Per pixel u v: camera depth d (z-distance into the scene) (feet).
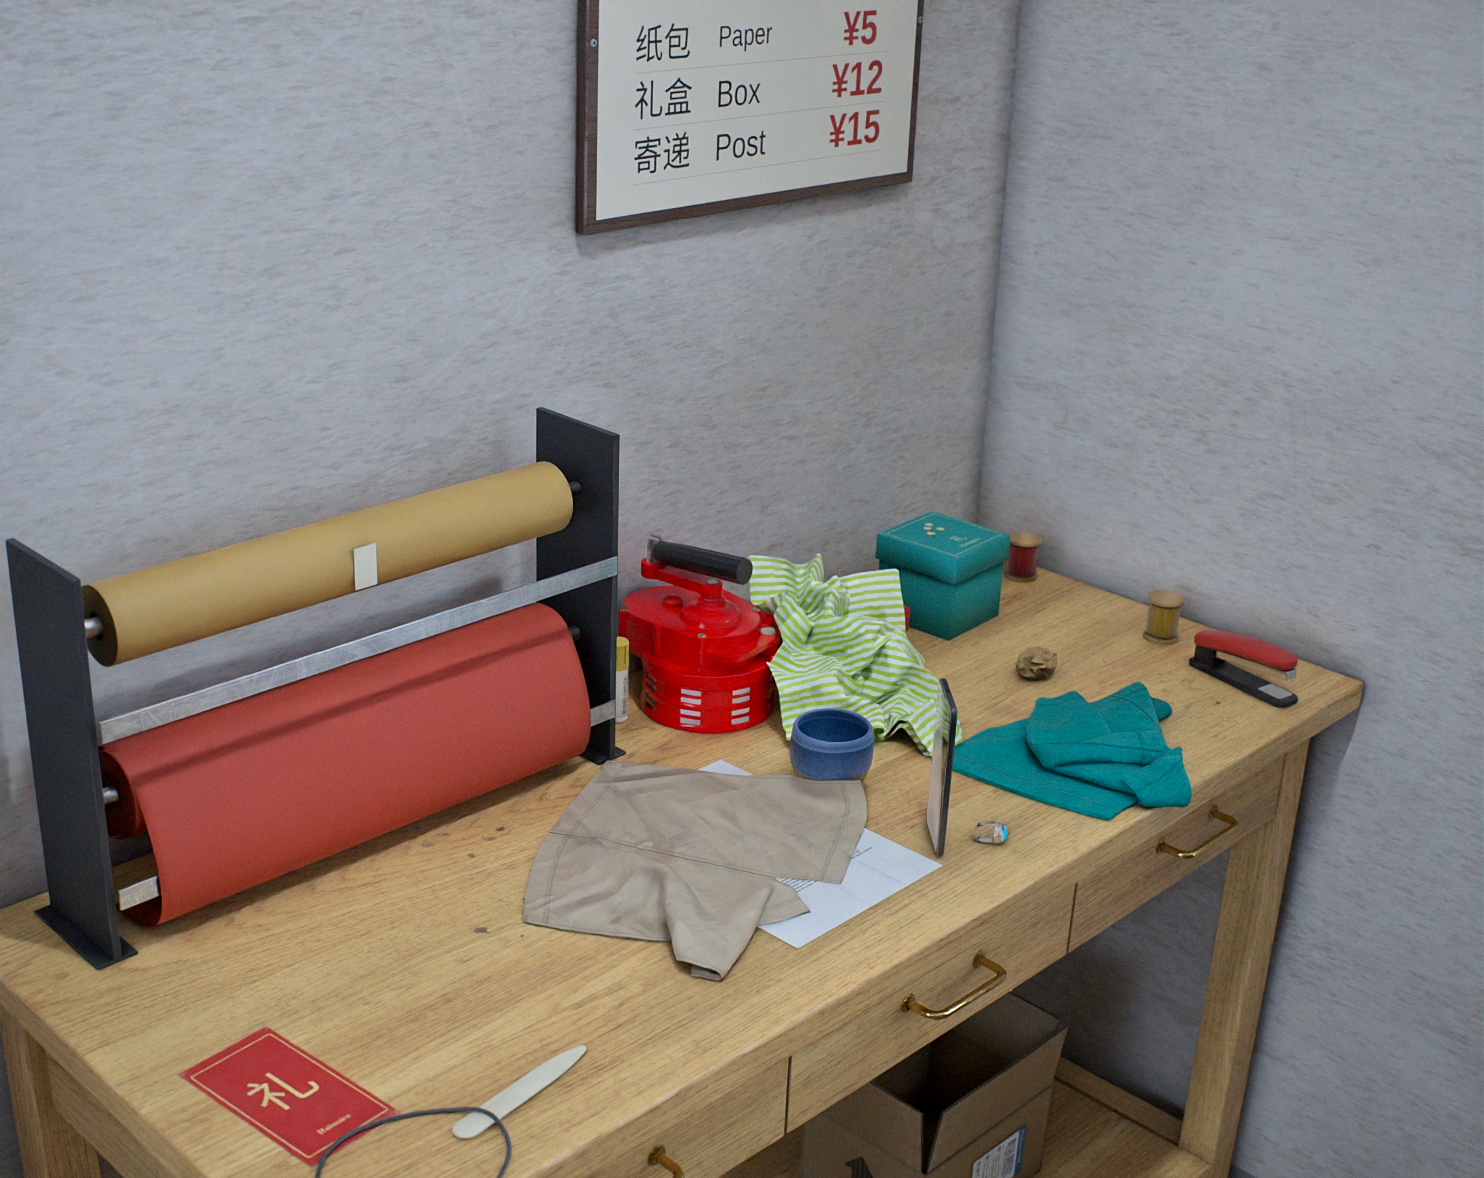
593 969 5.365
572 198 6.334
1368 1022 7.749
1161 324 7.655
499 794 6.298
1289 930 7.928
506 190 6.123
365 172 5.714
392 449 6.106
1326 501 7.313
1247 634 7.726
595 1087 4.864
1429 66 6.574
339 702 5.722
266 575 5.373
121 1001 5.125
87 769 5.072
